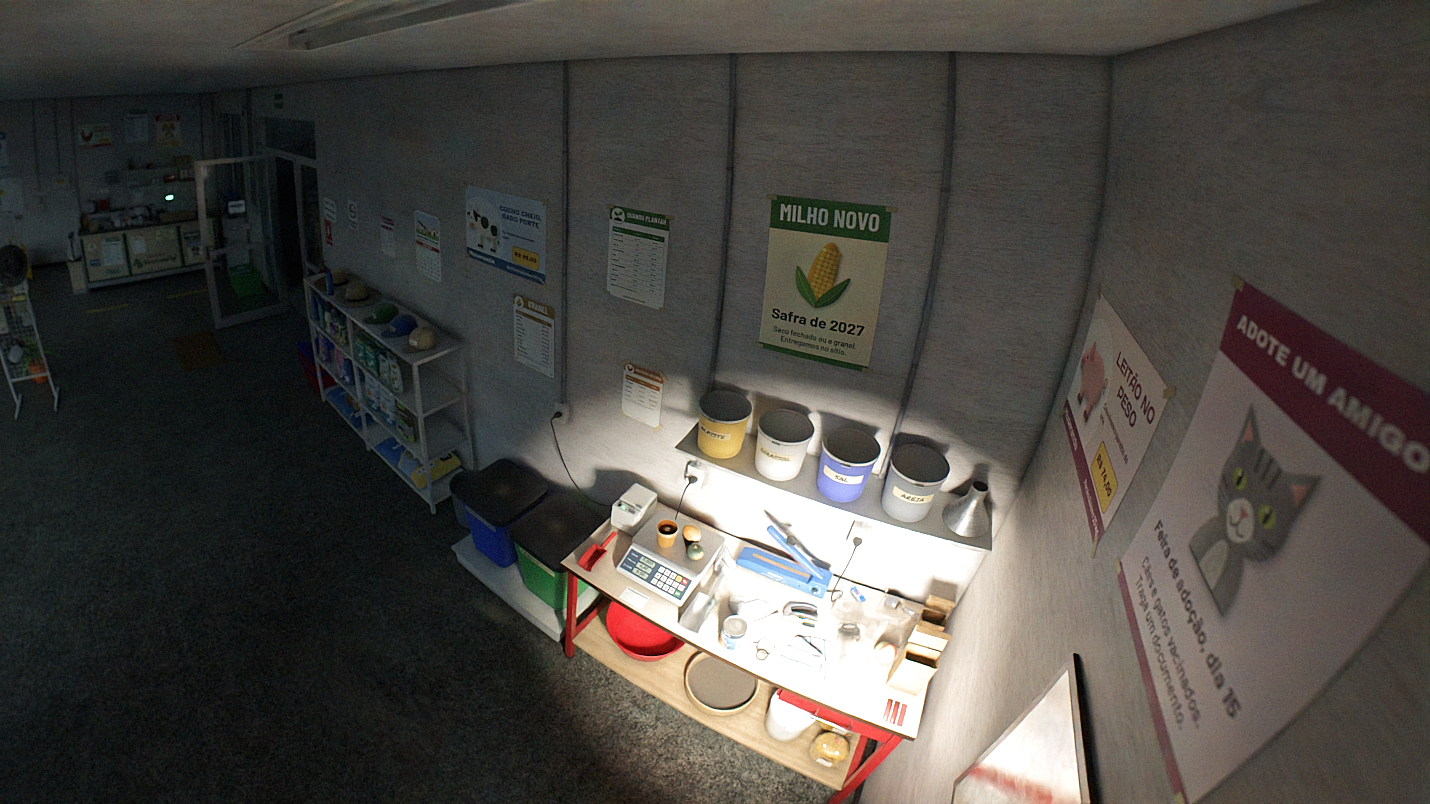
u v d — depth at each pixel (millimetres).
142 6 639
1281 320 226
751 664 1092
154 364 3997
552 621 1852
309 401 3884
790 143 1582
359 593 2024
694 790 976
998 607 746
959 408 1184
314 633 1699
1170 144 563
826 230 1508
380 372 3001
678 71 1856
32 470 2115
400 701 1403
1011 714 416
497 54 1906
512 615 1985
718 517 1801
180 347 4420
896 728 711
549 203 2365
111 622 1339
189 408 3443
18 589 1240
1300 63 226
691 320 1879
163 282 6112
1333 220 174
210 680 1254
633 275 2059
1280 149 263
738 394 1710
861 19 843
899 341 1338
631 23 1063
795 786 906
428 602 2030
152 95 7294
